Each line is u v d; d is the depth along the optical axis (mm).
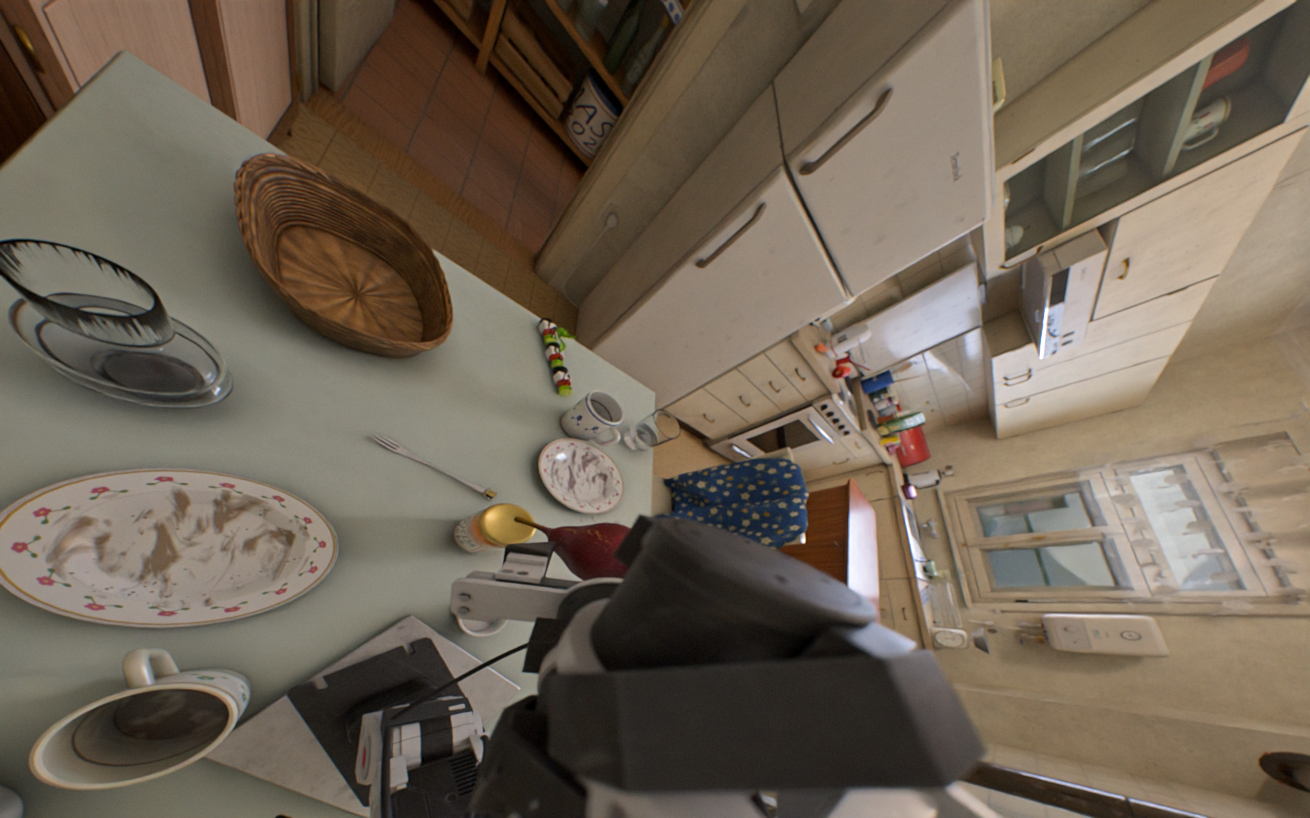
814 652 60
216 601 303
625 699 55
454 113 1504
